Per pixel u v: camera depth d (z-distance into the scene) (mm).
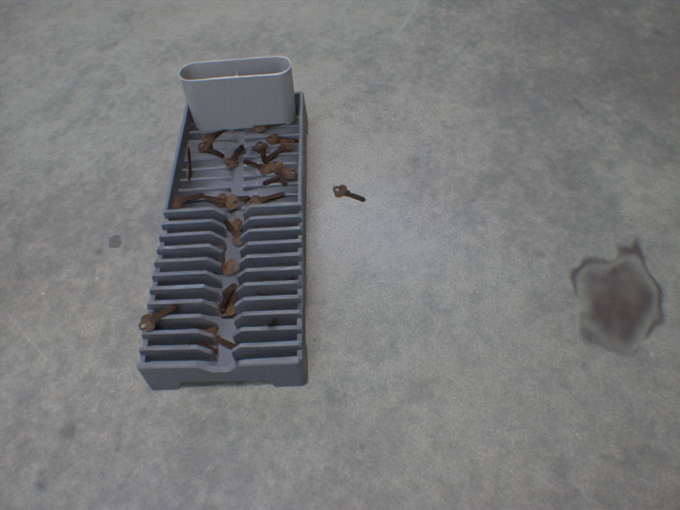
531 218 802
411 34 1071
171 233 732
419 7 1127
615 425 624
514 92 963
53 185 876
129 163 895
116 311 737
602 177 843
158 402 662
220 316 700
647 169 851
